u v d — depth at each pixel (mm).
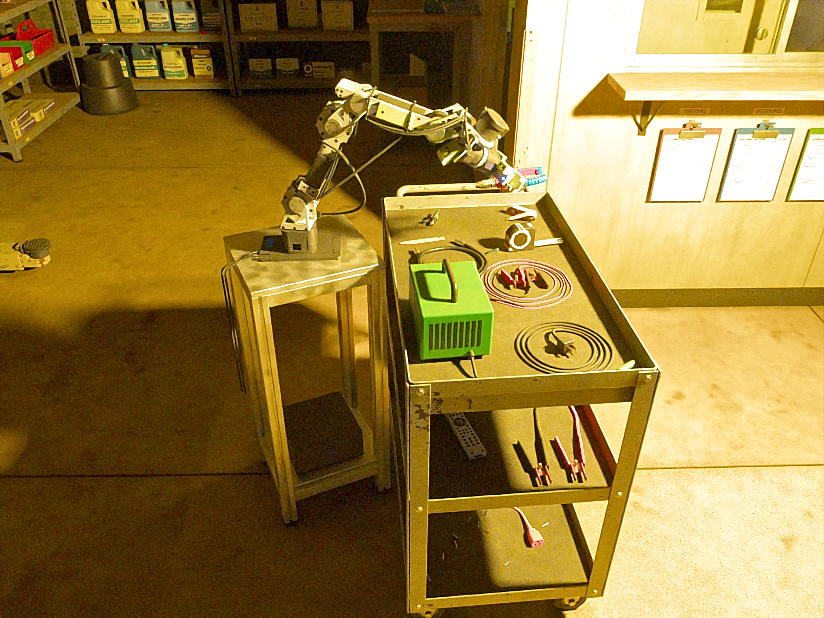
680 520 2153
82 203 4086
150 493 2244
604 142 2721
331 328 3018
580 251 1811
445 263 1477
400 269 1776
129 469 2331
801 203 2882
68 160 4654
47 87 6100
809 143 2713
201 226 3833
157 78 5874
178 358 2840
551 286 1707
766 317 3088
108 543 2081
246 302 1988
